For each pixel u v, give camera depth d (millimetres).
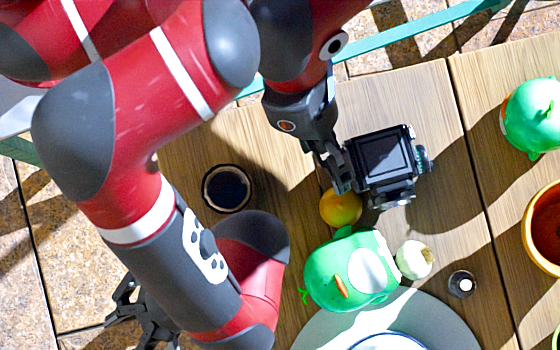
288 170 2248
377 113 2252
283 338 2238
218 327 1762
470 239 2244
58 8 1869
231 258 1879
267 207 2246
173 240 1648
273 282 1876
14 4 1890
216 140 2250
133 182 1577
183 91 1520
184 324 1760
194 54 1515
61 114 1518
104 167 1535
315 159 2251
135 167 1563
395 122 2251
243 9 1600
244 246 1884
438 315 2235
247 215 1907
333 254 2150
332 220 2178
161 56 1519
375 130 2251
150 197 1606
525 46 2256
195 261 1685
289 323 2239
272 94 1942
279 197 2246
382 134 2108
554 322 2239
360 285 2142
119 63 1532
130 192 1582
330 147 2024
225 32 1527
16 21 1883
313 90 1936
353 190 2194
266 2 1858
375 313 2237
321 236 2244
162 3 1698
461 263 2243
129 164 1552
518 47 2256
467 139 2254
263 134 2250
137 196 1591
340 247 2155
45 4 1873
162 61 1517
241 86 1543
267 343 1840
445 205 2246
